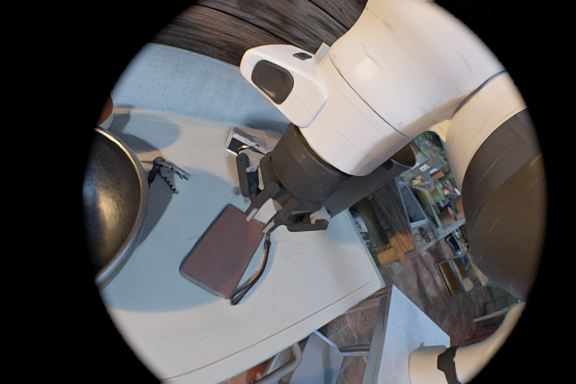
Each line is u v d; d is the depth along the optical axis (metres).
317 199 0.191
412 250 0.722
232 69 0.519
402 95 0.105
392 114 0.112
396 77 0.100
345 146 0.132
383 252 0.740
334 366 0.974
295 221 0.264
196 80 0.502
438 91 0.102
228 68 0.512
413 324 0.654
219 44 0.449
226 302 0.341
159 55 0.401
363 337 1.473
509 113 0.076
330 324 1.375
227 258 0.362
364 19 0.101
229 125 0.574
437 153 1.323
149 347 0.240
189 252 0.346
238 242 0.391
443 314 2.308
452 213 1.074
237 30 0.437
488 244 0.076
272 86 0.133
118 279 0.258
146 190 0.235
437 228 1.006
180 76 0.473
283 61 0.122
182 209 0.377
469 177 0.092
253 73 0.130
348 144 0.130
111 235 0.268
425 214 0.999
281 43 0.509
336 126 0.125
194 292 0.319
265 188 0.221
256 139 0.510
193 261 0.324
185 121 0.485
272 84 0.132
